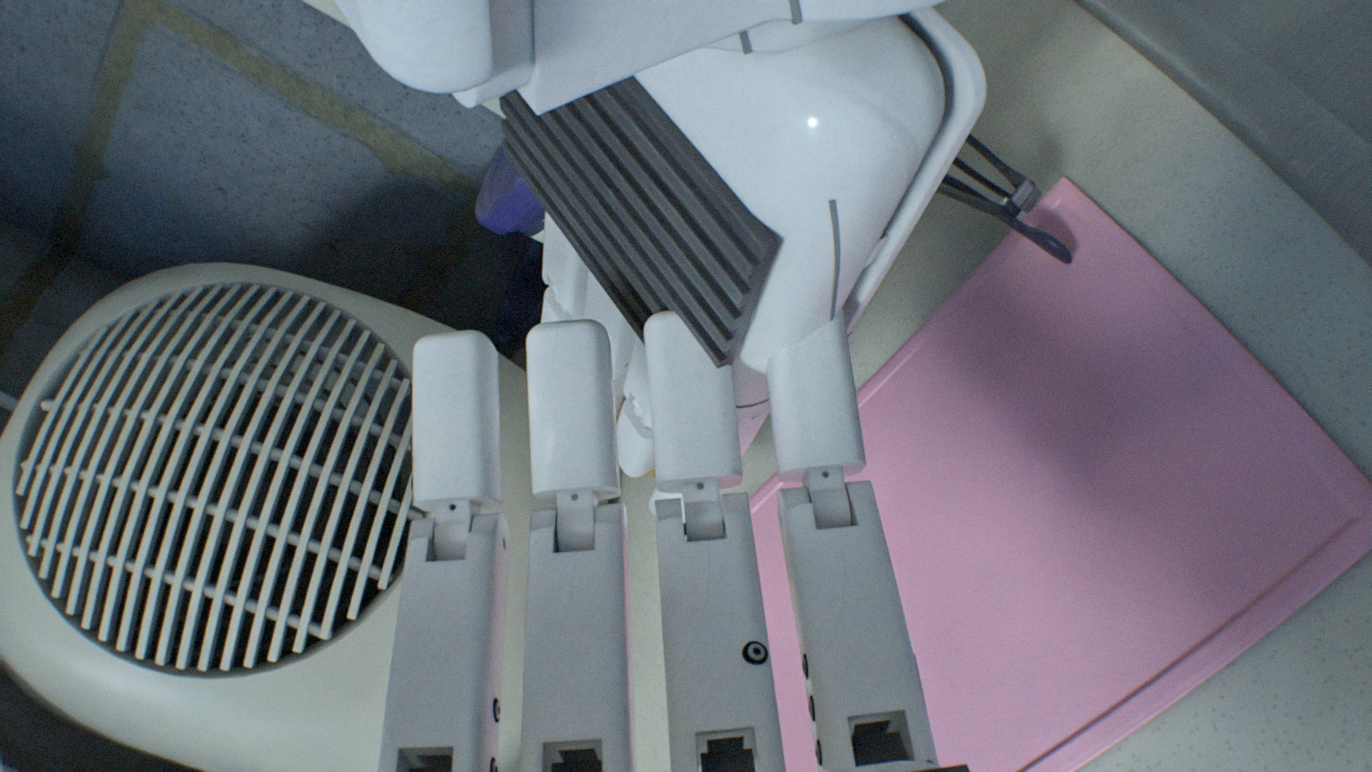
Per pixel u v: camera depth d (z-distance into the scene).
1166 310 0.174
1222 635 0.136
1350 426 0.131
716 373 0.140
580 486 0.136
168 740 0.261
